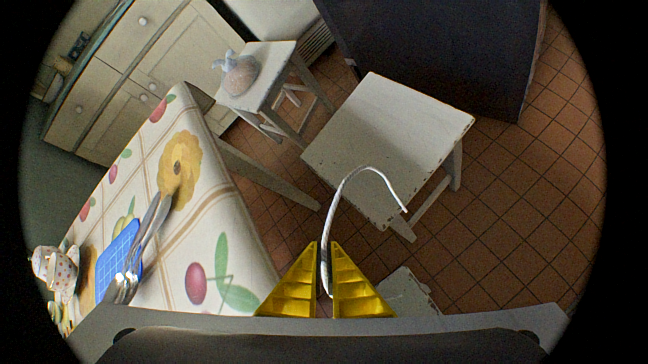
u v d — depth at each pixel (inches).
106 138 47.59
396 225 25.63
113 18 35.98
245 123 64.73
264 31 45.91
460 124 21.02
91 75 39.16
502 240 30.23
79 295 19.38
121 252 17.34
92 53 37.37
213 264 12.36
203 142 17.15
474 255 31.29
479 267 30.52
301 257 4.74
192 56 46.85
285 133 42.72
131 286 14.33
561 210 27.72
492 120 35.78
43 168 38.49
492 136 35.06
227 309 11.02
